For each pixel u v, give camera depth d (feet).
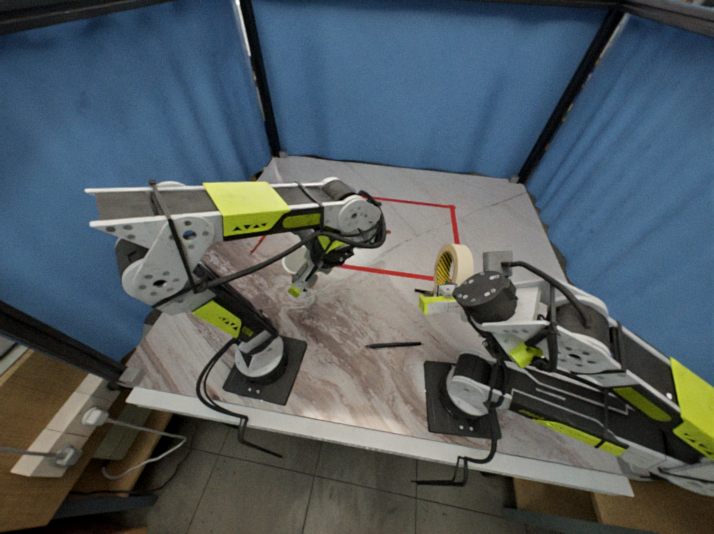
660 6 1.899
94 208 1.625
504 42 2.684
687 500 2.094
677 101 1.826
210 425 3.720
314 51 2.992
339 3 2.657
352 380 1.926
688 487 1.066
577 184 2.704
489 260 1.187
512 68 2.864
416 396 1.870
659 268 1.837
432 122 3.352
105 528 2.737
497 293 0.972
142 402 1.801
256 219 0.937
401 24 2.698
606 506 2.056
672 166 1.811
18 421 1.688
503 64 2.828
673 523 2.006
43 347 1.359
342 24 2.777
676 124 1.826
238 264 2.589
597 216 2.410
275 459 3.496
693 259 1.613
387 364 2.008
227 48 2.670
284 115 3.541
